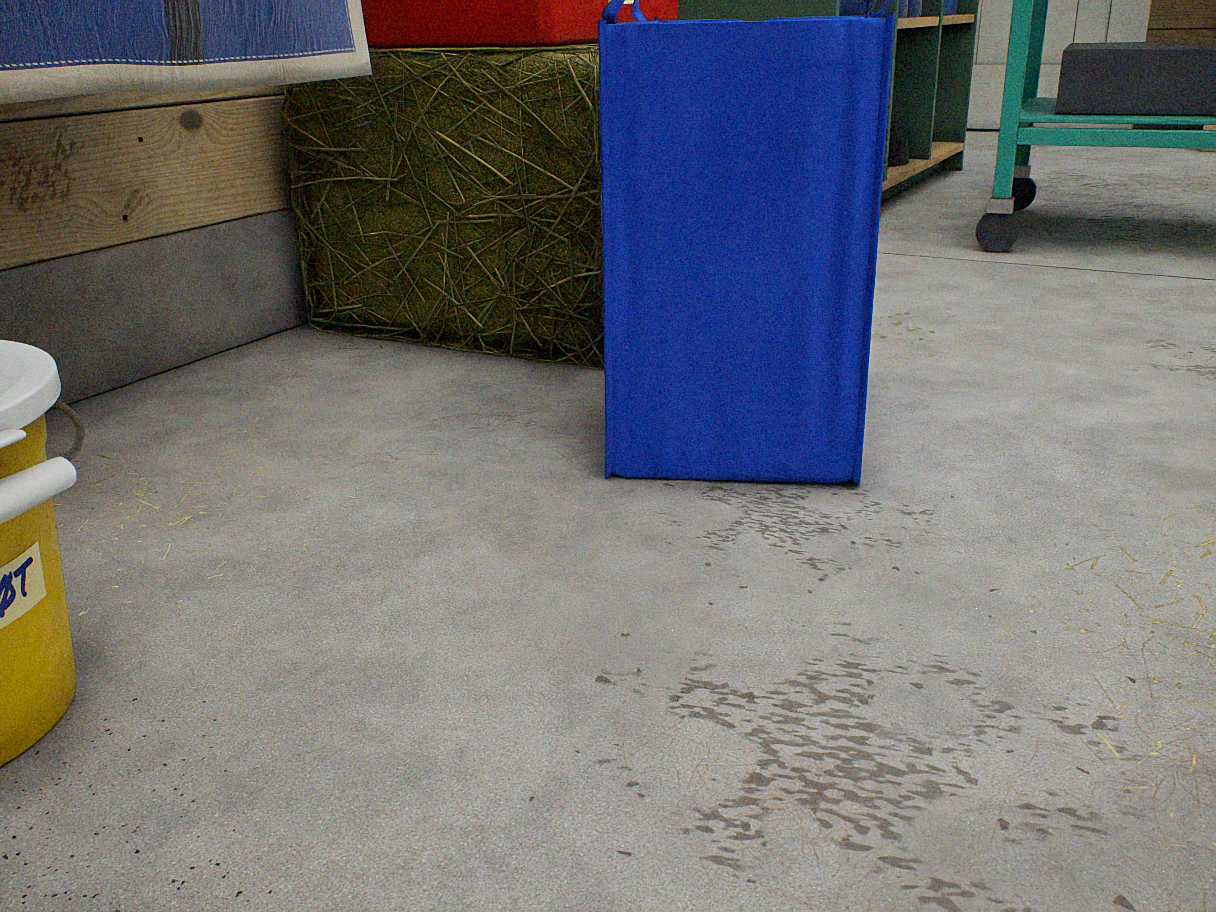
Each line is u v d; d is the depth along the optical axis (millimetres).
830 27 795
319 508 924
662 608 755
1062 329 1375
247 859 538
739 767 594
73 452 602
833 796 571
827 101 817
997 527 859
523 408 1147
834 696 654
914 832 544
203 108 1281
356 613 759
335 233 1381
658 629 730
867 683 665
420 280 1345
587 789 581
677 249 888
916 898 504
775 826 551
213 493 959
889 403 1134
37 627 614
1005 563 804
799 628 726
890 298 1543
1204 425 1054
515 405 1157
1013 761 594
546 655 703
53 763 612
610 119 858
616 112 856
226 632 739
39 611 615
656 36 827
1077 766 588
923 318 1440
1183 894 502
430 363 1305
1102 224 2016
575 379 1234
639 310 911
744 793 575
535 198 1223
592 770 595
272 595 786
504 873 525
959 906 499
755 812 561
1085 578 780
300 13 954
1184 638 704
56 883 526
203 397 1207
